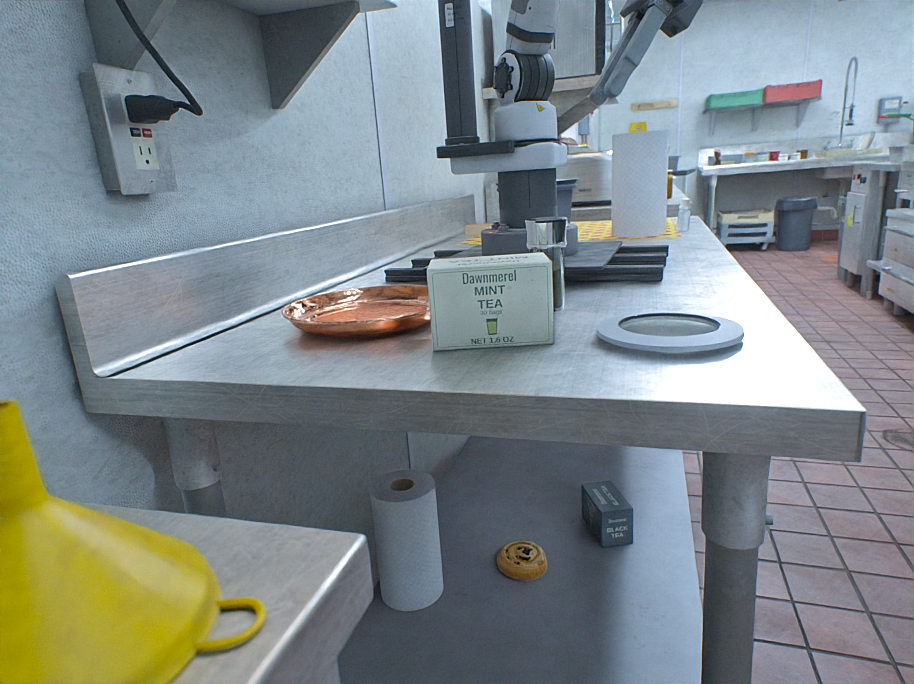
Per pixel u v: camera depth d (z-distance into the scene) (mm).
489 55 2261
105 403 628
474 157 1013
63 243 624
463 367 570
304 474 1066
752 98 6300
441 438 1789
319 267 1041
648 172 1364
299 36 916
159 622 235
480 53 2140
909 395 2624
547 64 981
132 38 641
